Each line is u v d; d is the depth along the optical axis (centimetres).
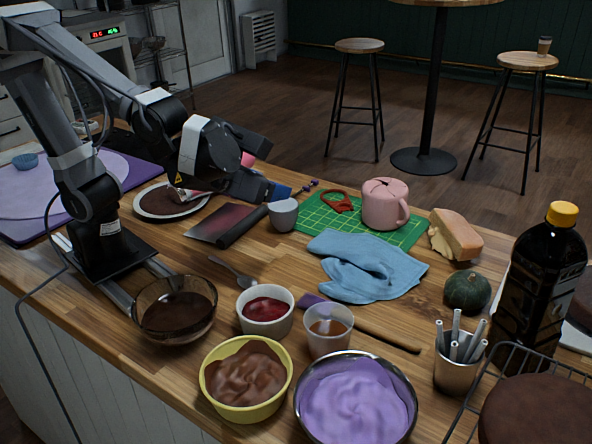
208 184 68.8
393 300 79.2
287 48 595.8
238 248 92.9
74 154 77.1
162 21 431.3
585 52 405.0
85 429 112.9
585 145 340.6
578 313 71.2
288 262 88.7
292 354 70.2
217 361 65.7
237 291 82.3
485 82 462.7
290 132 377.9
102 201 80.3
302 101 438.5
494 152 335.8
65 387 104.8
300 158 337.6
